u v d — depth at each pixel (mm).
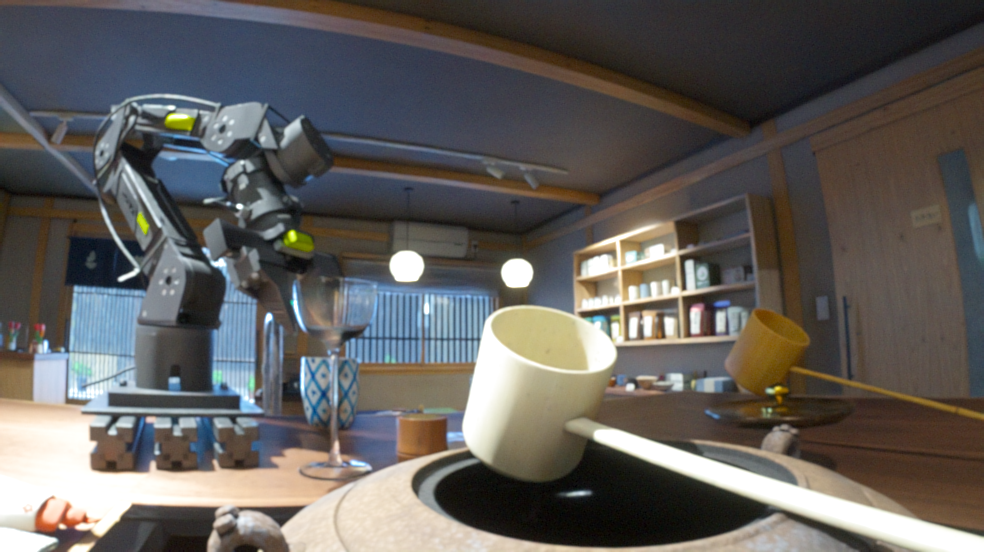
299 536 123
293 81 2194
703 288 2659
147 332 440
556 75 2078
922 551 62
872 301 1803
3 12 1312
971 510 180
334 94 2349
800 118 2237
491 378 184
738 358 451
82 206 3620
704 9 1635
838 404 322
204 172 3314
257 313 4215
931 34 1480
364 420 722
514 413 178
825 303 2072
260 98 2328
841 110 1983
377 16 1702
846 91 1959
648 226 3445
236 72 2061
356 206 4332
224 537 102
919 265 1592
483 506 265
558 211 4543
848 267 1934
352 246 4618
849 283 1925
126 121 528
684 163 3109
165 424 359
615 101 2435
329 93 2336
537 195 3829
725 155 2763
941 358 1465
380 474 170
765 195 2474
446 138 2934
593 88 2179
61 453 338
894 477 265
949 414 415
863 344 1828
